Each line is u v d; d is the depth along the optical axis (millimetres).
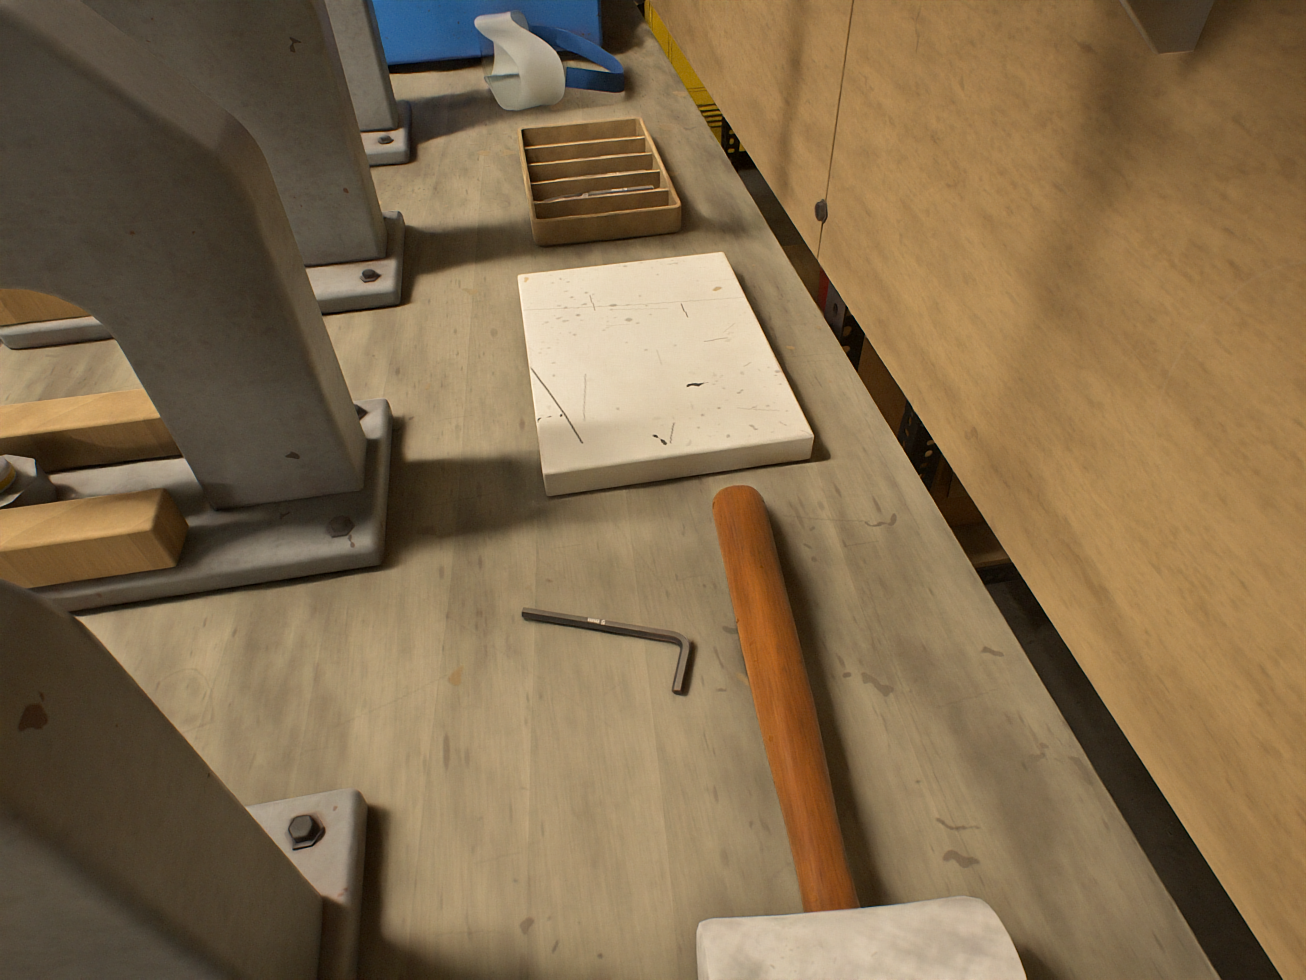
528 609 411
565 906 316
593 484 473
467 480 485
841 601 417
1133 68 284
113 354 584
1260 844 278
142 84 311
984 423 414
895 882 320
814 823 305
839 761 356
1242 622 272
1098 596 344
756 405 498
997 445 405
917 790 346
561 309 578
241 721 376
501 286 639
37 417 459
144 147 312
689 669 390
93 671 181
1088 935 306
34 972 196
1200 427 277
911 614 410
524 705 379
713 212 719
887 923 265
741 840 333
